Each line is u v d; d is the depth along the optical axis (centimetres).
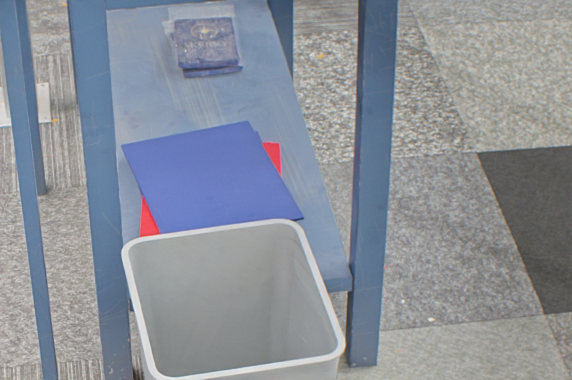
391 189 294.8
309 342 222.5
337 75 326.1
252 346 239.6
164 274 229.0
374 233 239.4
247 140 270.8
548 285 270.5
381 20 213.3
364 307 249.7
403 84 322.0
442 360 258.3
